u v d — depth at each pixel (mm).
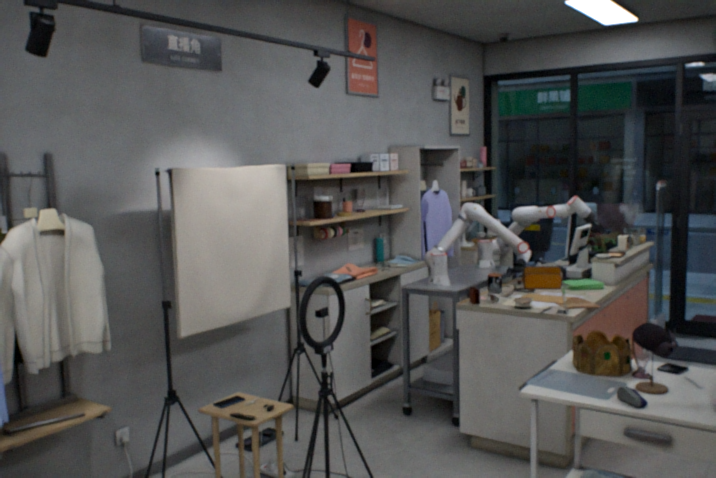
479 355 4125
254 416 3422
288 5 4796
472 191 7283
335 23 5258
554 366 3152
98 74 3578
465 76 7169
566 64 7018
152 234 3915
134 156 3789
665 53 6492
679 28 6401
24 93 3255
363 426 4629
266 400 3674
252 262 4170
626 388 2672
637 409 2600
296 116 4925
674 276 6682
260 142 4625
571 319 3784
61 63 3404
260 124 4617
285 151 4843
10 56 3191
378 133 5834
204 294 3841
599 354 2994
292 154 4908
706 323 6571
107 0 3602
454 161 6348
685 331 6684
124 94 3716
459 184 6353
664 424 2520
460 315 4166
